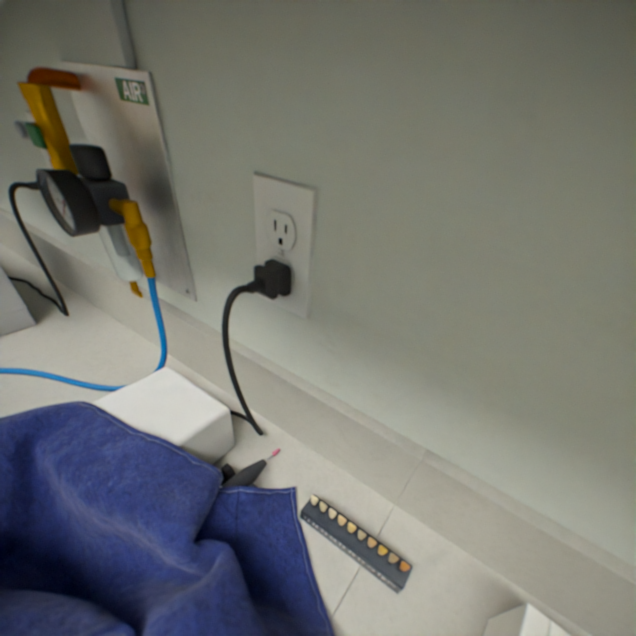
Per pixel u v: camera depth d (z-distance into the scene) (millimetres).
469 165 173
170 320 451
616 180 145
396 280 235
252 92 223
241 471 344
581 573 257
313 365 344
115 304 543
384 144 192
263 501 328
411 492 333
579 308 179
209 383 482
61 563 262
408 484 329
